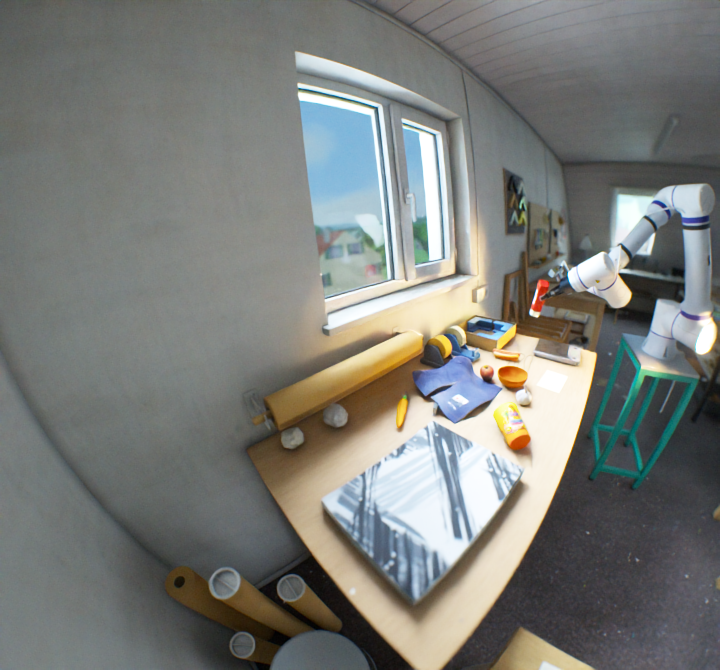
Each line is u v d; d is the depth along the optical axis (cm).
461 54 92.4
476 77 112.4
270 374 76.9
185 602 42.2
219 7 34.8
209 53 39.9
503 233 166.5
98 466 45.7
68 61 19.9
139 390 52.3
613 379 126.2
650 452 115.6
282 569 97.6
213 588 39.7
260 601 45.9
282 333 76.7
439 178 125.7
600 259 69.1
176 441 60.6
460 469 56.2
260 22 43.2
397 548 40.5
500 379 88.2
